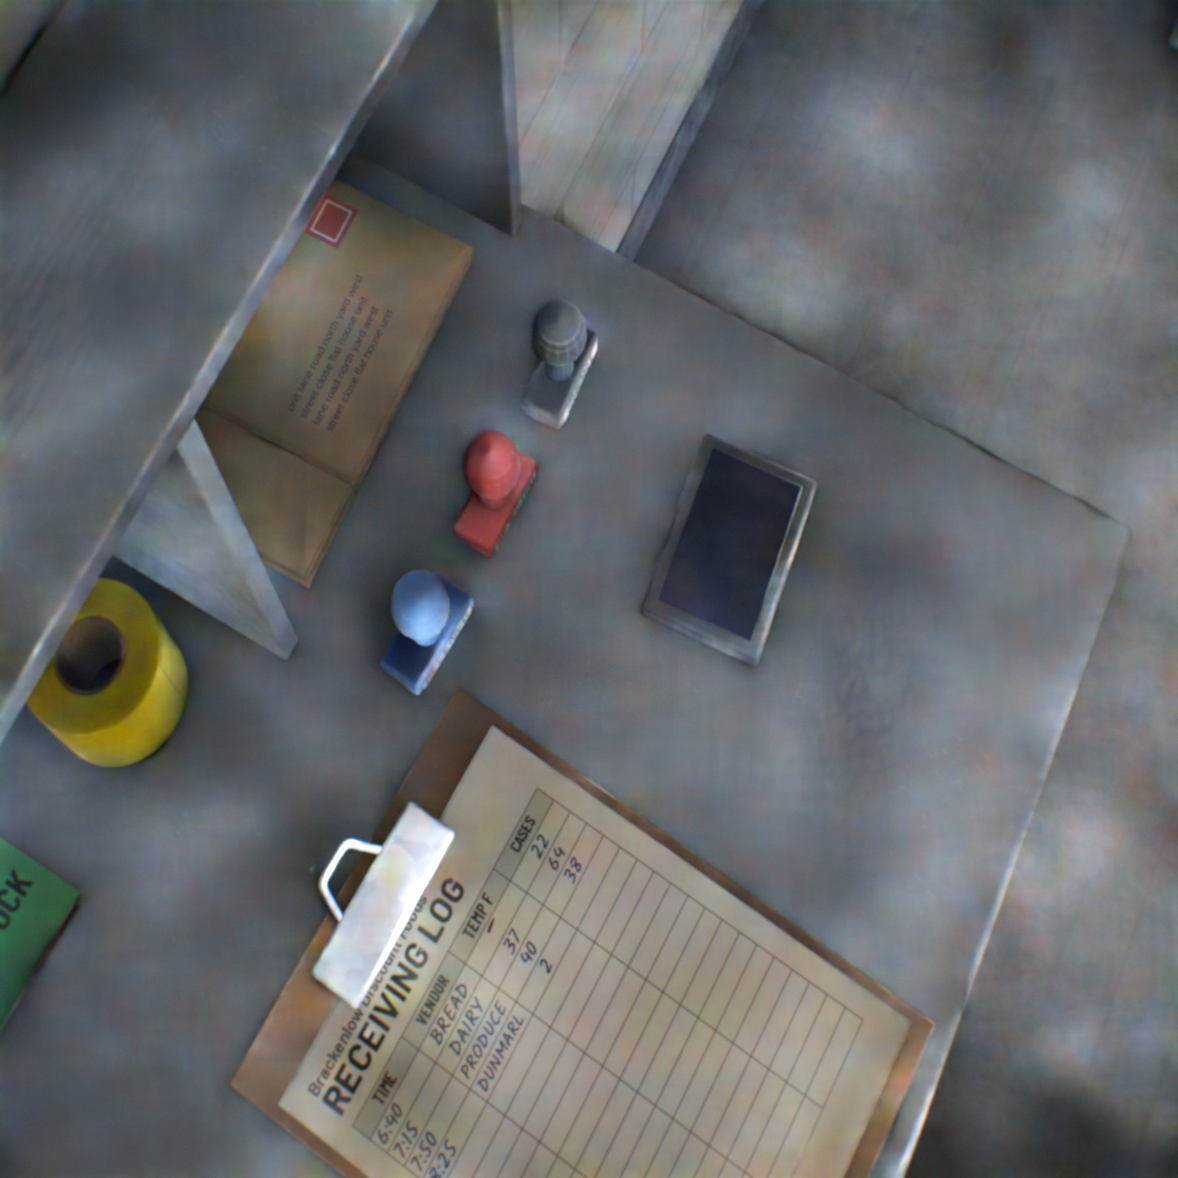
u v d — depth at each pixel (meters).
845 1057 0.798
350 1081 0.792
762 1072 0.795
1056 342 2.052
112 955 0.818
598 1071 0.794
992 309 2.068
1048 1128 1.728
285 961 0.818
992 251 2.097
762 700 0.867
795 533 0.887
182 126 0.661
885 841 0.841
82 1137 0.788
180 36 0.677
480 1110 0.788
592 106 1.606
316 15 0.681
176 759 0.853
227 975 0.815
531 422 0.922
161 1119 0.791
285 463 0.897
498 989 0.808
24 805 0.844
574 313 0.870
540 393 0.908
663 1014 0.804
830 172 2.137
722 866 0.836
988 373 2.037
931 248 2.098
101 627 0.826
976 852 0.839
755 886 0.832
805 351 2.045
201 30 0.678
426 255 0.944
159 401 0.619
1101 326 2.061
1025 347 2.050
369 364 0.919
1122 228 2.111
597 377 0.932
